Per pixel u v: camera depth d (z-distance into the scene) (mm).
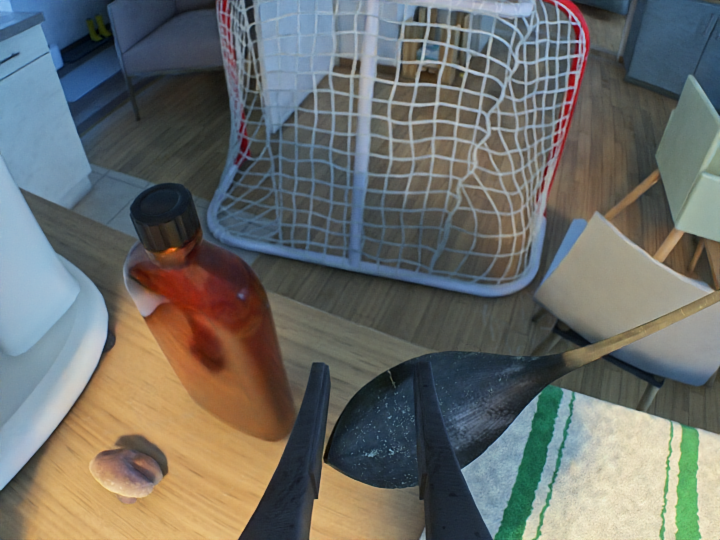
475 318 1531
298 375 386
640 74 2738
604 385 1338
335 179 2028
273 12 1910
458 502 90
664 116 2571
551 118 2430
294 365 393
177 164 2131
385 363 394
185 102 2559
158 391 371
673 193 1113
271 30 1945
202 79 2764
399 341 409
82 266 469
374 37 1241
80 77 2985
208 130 2329
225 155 2168
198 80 2758
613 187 2021
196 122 2392
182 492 312
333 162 2114
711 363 717
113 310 429
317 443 108
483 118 2397
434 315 1542
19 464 297
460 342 1469
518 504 303
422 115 2403
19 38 1327
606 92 2726
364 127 1382
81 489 304
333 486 322
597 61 3100
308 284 1633
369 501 314
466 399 150
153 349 400
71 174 1810
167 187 218
